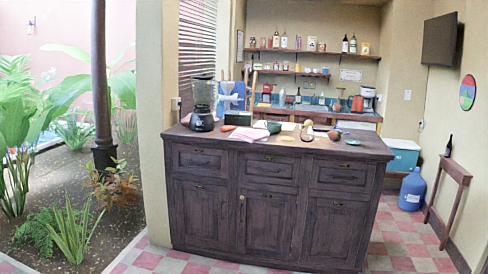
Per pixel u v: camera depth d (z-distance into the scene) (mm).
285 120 3535
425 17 2842
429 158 2855
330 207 1834
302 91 3996
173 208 2087
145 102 1936
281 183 1853
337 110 3437
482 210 1733
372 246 2304
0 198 2732
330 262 1931
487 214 1659
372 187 1732
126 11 5216
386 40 3238
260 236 1993
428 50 2724
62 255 2054
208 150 1902
